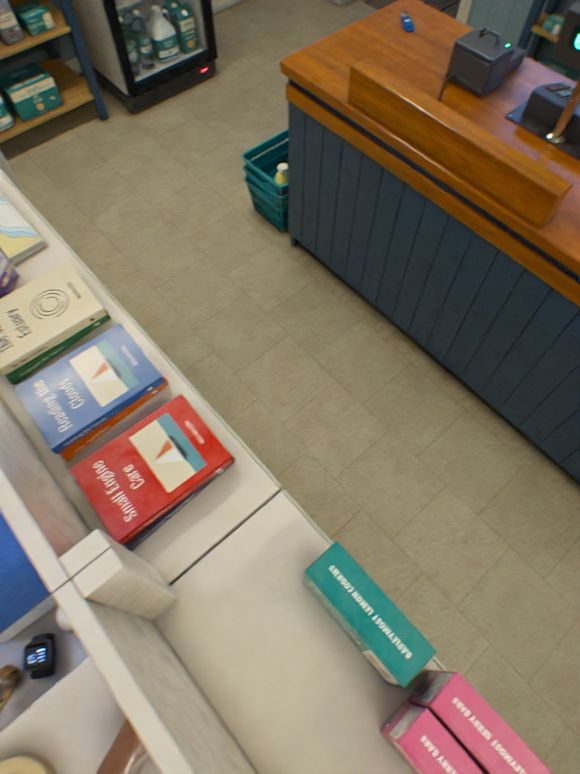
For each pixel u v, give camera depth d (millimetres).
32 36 2535
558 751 1580
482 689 1658
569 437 1790
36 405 898
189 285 2447
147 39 2866
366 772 686
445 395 2169
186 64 3020
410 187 1674
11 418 899
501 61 1581
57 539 587
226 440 915
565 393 1681
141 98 3012
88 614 505
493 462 2027
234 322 2345
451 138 1420
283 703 724
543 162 1506
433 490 1974
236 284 2450
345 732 708
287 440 2072
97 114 3030
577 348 1533
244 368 2231
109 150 2914
